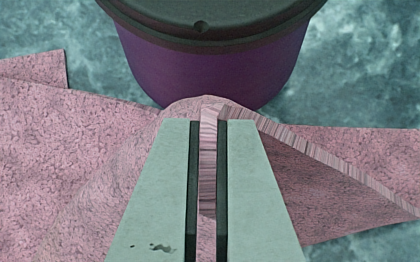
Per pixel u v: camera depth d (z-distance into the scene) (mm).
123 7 219
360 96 355
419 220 345
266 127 209
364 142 347
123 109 338
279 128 216
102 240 260
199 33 218
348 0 363
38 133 340
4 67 352
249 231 154
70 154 341
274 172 263
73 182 339
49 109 340
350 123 352
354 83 356
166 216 156
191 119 194
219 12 215
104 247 261
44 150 340
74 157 341
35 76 352
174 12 215
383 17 362
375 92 355
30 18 360
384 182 339
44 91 339
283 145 228
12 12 361
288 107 354
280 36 230
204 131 177
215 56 251
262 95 318
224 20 215
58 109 340
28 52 357
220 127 177
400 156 343
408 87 356
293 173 261
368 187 268
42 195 338
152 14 215
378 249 342
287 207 288
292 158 244
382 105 354
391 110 354
